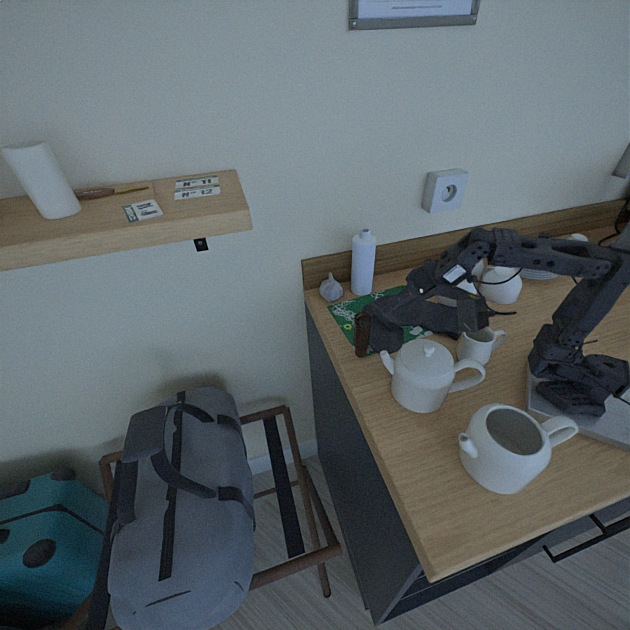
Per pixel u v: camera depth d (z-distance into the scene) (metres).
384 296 0.754
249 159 0.588
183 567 0.516
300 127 0.580
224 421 0.742
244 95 0.526
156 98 0.496
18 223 0.434
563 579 1.028
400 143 0.653
